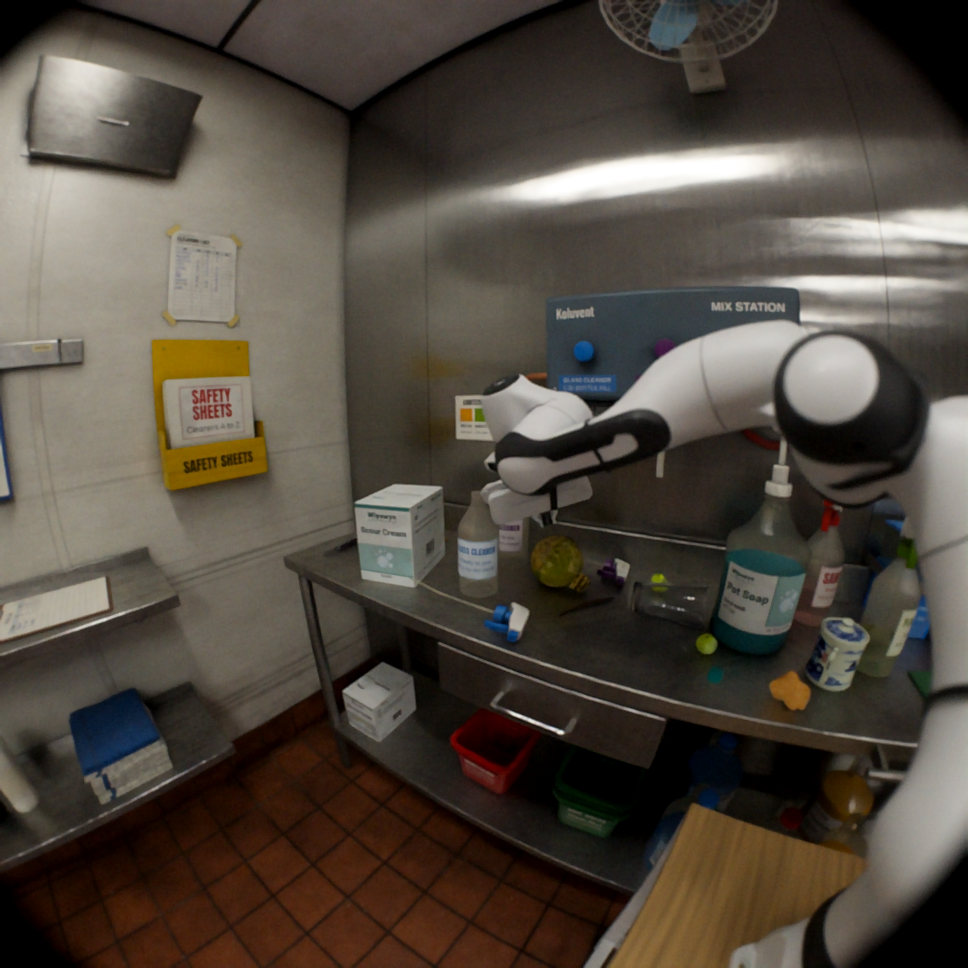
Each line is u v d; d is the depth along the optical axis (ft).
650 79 1.997
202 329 3.122
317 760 4.003
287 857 2.640
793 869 0.827
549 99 2.515
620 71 2.098
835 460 0.658
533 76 2.514
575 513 3.269
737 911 0.755
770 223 1.897
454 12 2.255
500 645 2.070
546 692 1.897
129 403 2.665
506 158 2.909
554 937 1.938
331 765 3.950
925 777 0.306
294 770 3.795
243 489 3.734
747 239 2.029
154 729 2.231
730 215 2.047
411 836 3.059
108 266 2.253
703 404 1.131
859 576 1.894
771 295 1.766
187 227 2.741
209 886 2.114
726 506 2.520
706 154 1.994
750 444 2.345
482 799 2.866
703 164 2.034
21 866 1.301
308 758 4.016
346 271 4.370
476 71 2.794
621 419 1.281
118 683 2.607
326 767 3.909
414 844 2.965
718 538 2.588
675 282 2.420
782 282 1.968
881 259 1.489
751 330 0.985
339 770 3.886
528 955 1.799
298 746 4.193
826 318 1.842
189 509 3.253
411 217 3.656
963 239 1.047
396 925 2.089
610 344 2.444
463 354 3.626
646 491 2.876
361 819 3.228
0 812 1.136
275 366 3.867
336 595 4.921
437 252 3.564
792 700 1.249
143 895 1.776
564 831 2.463
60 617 1.736
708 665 1.694
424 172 3.441
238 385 3.333
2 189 1.304
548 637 2.123
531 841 2.401
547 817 2.625
